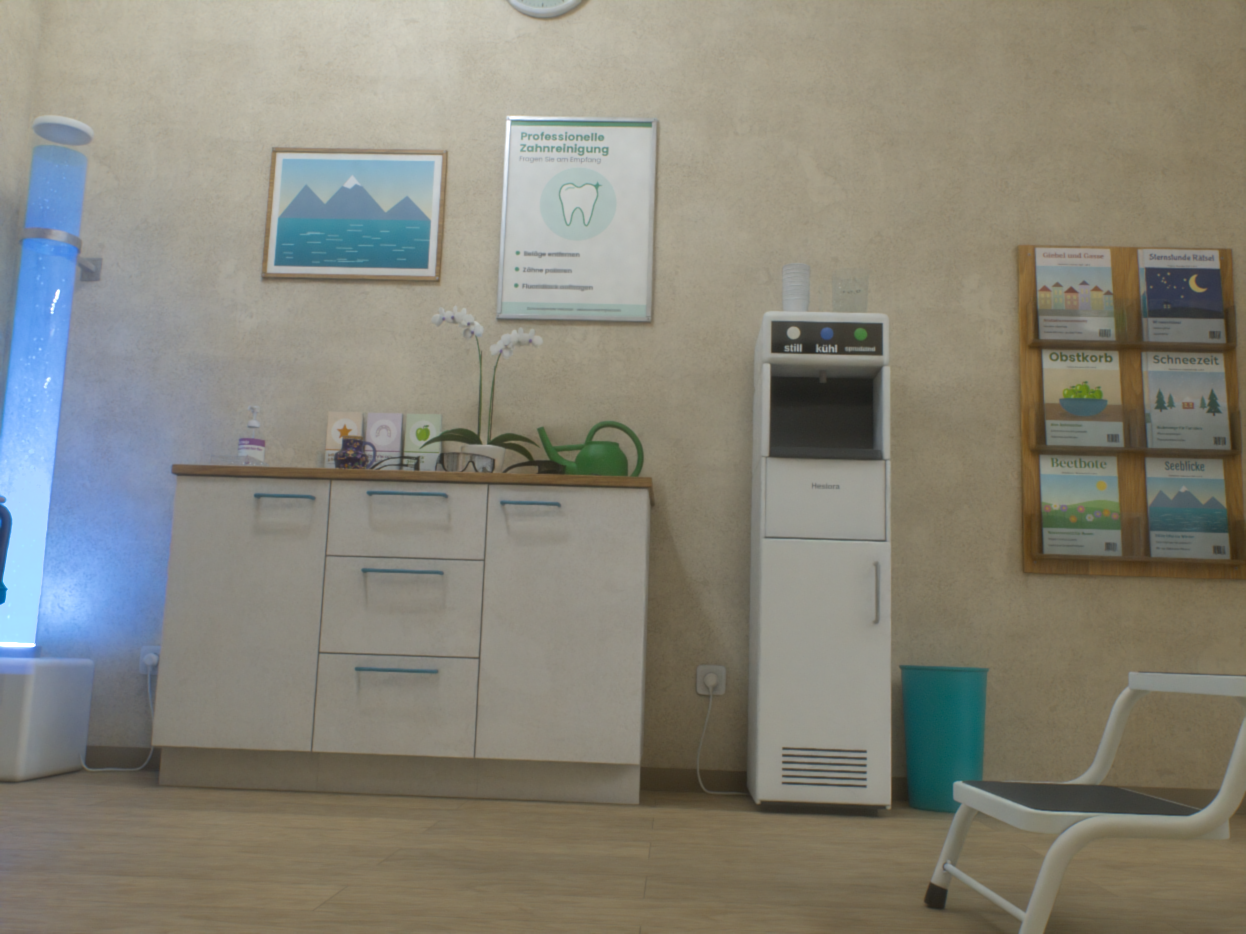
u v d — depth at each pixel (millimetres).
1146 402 3372
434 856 2134
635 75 3623
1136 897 1976
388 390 3503
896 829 2684
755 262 3516
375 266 3555
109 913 1609
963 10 3612
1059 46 3581
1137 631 3305
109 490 3491
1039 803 1567
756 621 3033
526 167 3583
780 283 3503
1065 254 3458
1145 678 1794
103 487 3493
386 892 1809
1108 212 3495
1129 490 3351
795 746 2894
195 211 3615
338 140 3631
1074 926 1737
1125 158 3518
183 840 2211
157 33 3712
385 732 2955
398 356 3517
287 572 3028
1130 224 3486
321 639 2998
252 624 3011
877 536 2982
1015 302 3465
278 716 2972
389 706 2965
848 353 3053
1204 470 3343
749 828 2620
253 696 2983
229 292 3570
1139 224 3485
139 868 1929
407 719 2958
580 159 3580
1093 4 3597
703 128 3588
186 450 3500
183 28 3711
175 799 2769
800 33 3622
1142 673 1808
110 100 3683
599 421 3462
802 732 2898
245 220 3604
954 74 3581
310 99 3656
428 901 1755
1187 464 3349
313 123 3643
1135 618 3311
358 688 2975
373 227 3574
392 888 1840
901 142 3555
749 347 3477
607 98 3616
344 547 3032
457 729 2949
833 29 3620
